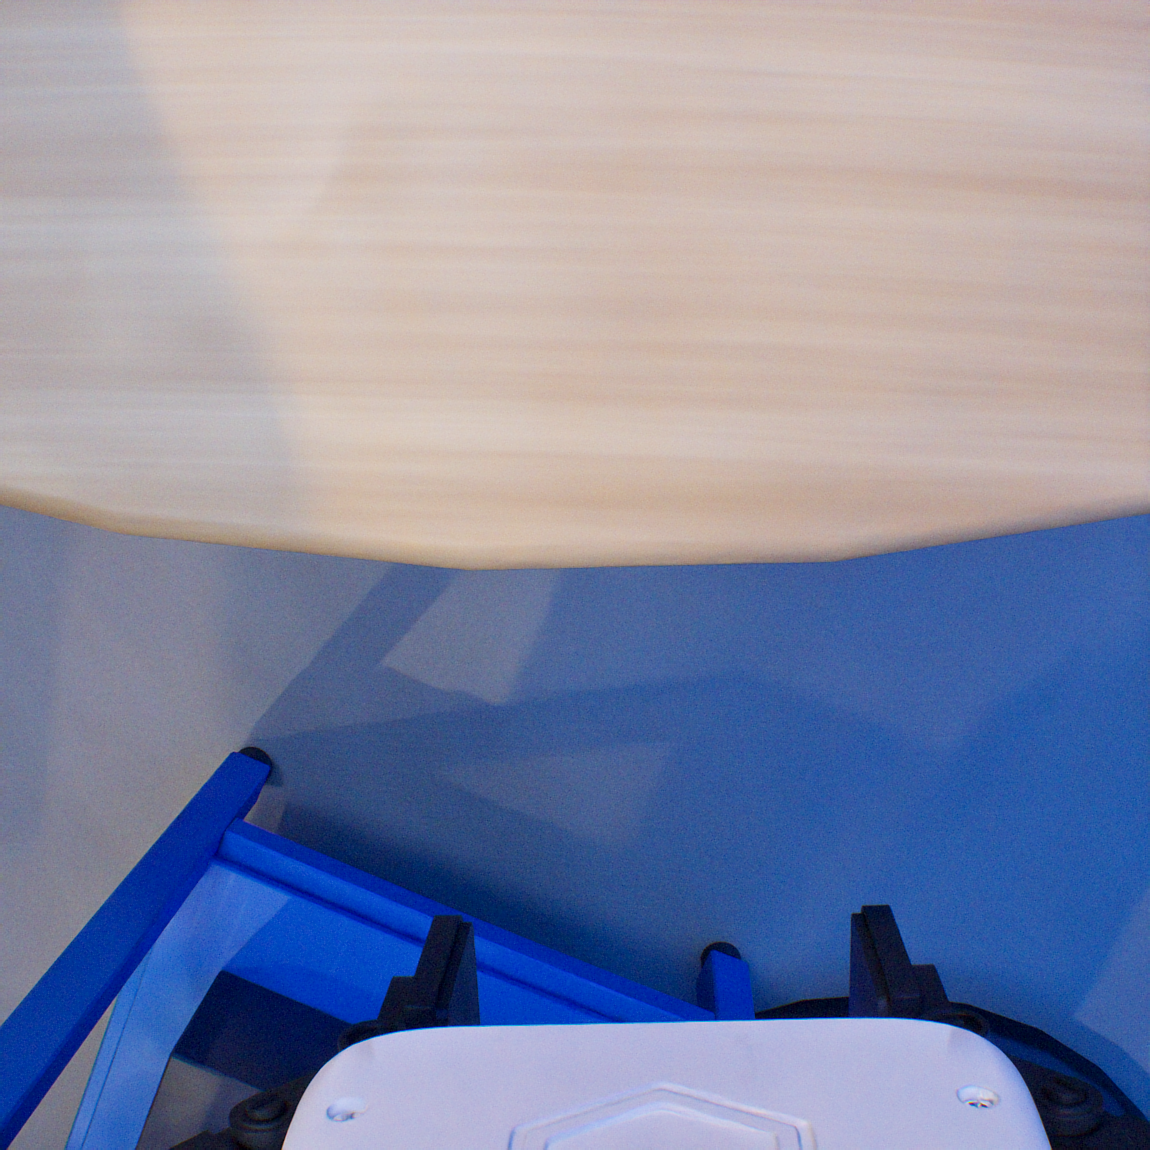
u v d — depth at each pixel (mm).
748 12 173
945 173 176
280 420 186
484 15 175
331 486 188
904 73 174
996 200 177
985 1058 199
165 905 743
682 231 179
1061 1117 216
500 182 179
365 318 183
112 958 676
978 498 185
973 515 185
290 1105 228
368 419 186
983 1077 194
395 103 177
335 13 175
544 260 181
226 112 178
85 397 186
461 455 186
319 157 179
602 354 183
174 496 189
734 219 179
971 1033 205
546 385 184
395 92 177
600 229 180
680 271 180
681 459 185
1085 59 173
